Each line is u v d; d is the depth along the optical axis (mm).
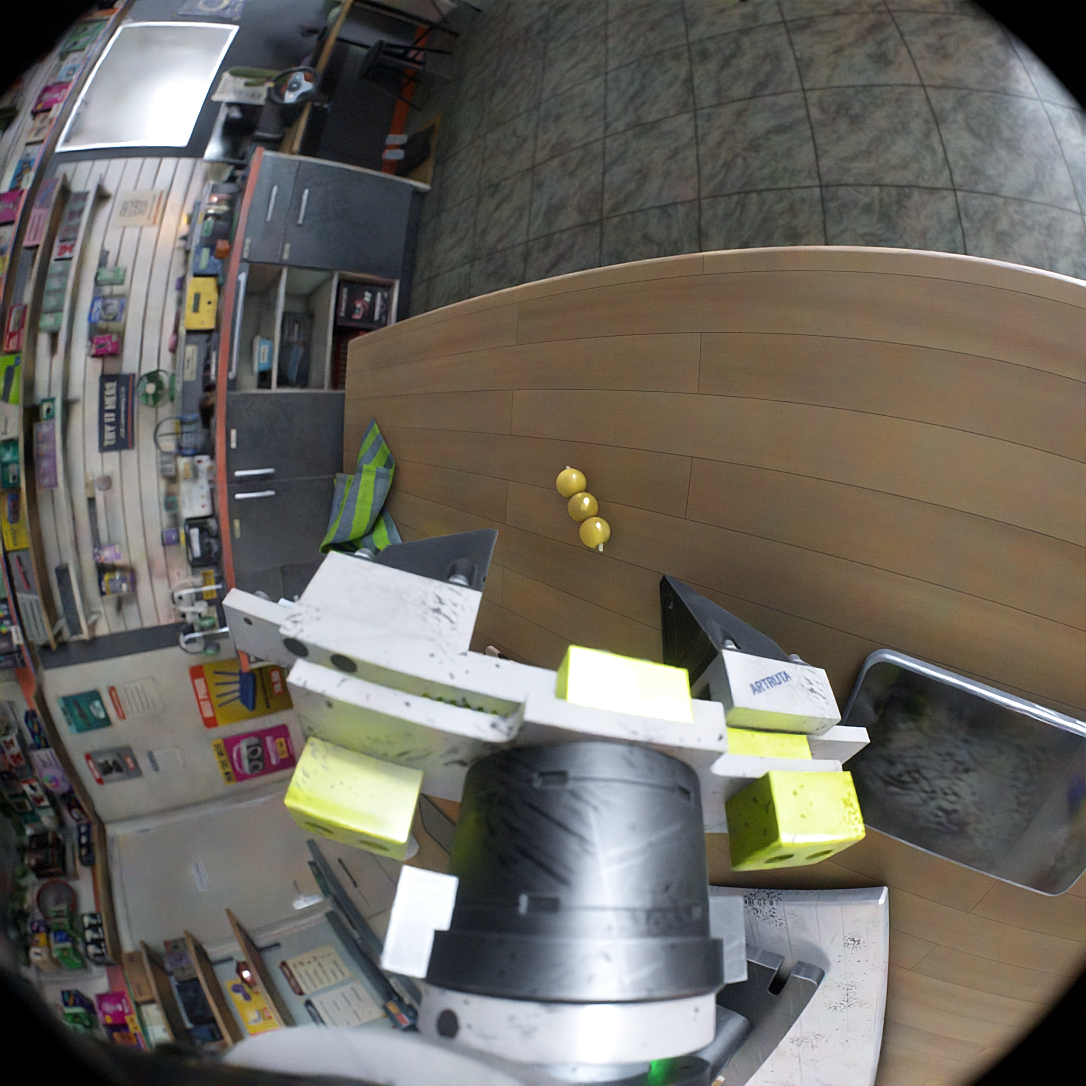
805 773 92
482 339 270
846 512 139
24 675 1227
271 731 2361
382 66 1536
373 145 1894
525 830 72
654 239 1064
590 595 233
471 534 169
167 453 1635
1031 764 77
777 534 160
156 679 1825
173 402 1671
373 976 1304
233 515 1634
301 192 1415
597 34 967
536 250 1381
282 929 1420
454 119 1615
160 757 1851
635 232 1101
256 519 1710
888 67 426
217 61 1028
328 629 96
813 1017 121
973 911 84
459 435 299
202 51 926
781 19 541
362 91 1686
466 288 1678
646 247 1088
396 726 89
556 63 1130
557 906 60
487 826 77
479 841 75
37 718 1197
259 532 1730
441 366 306
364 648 96
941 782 104
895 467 123
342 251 1643
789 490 154
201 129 1215
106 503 1525
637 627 214
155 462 1675
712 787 97
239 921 1380
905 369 114
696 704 107
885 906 112
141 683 1759
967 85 297
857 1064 88
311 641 93
